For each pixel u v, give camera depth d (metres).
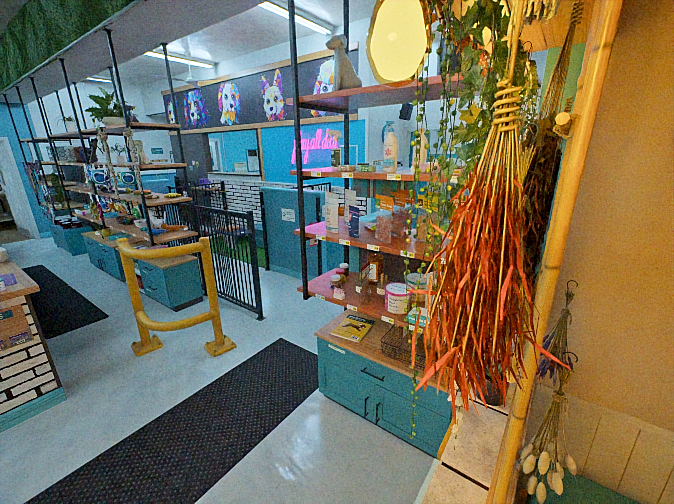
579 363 1.086
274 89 5.215
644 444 1.031
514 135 0.220
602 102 0.880
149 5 2.188
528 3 0.259
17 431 2.067
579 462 1.170
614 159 0.896
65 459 1.871
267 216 4.521
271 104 5.343
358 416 2.139
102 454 1.895
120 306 3.736
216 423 2.099
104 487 1.708
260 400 2.287
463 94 0.517
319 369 2.190
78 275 4.714
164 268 3.367
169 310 3.621
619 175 0.899
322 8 3.706
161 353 2.847
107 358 2.789
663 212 0.865
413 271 2.075
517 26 0.200
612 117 0.876
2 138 6.106
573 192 0.368
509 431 0.499
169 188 5.762
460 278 0.259
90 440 1.993
